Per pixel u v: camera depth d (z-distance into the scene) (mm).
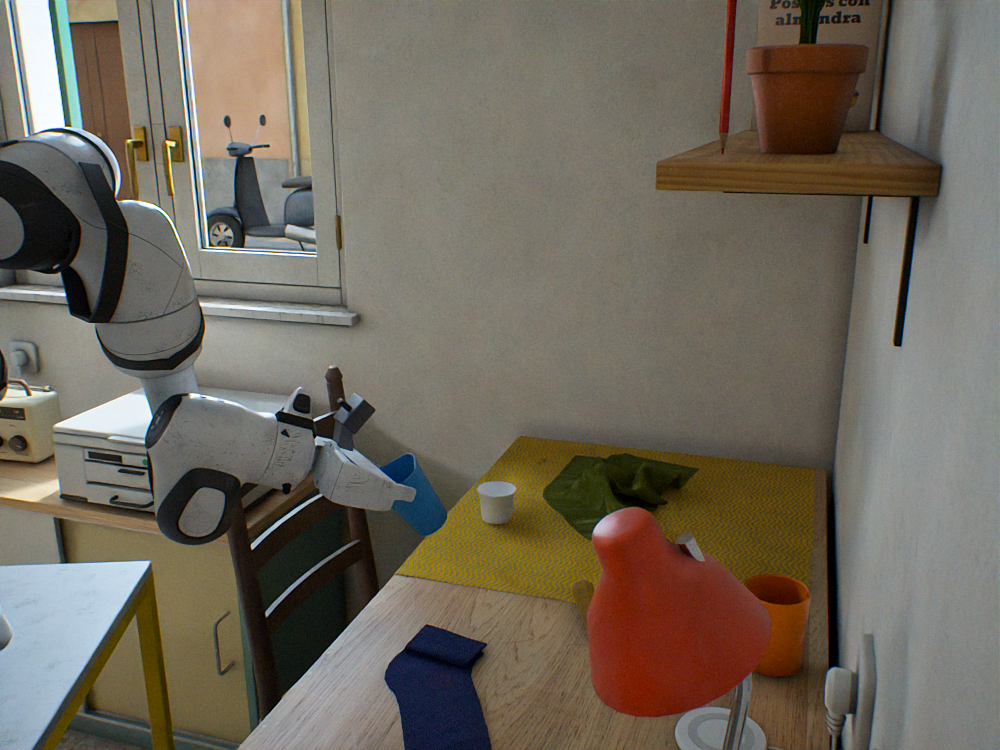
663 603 584
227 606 1892
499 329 1941
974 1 564
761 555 1430
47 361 2376
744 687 639
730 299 1768
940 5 736
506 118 1813
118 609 1242
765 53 757
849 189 662
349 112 1917
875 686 749
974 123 523
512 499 1543
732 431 1838
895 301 881
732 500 1628
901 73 1050
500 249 1892
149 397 1121
